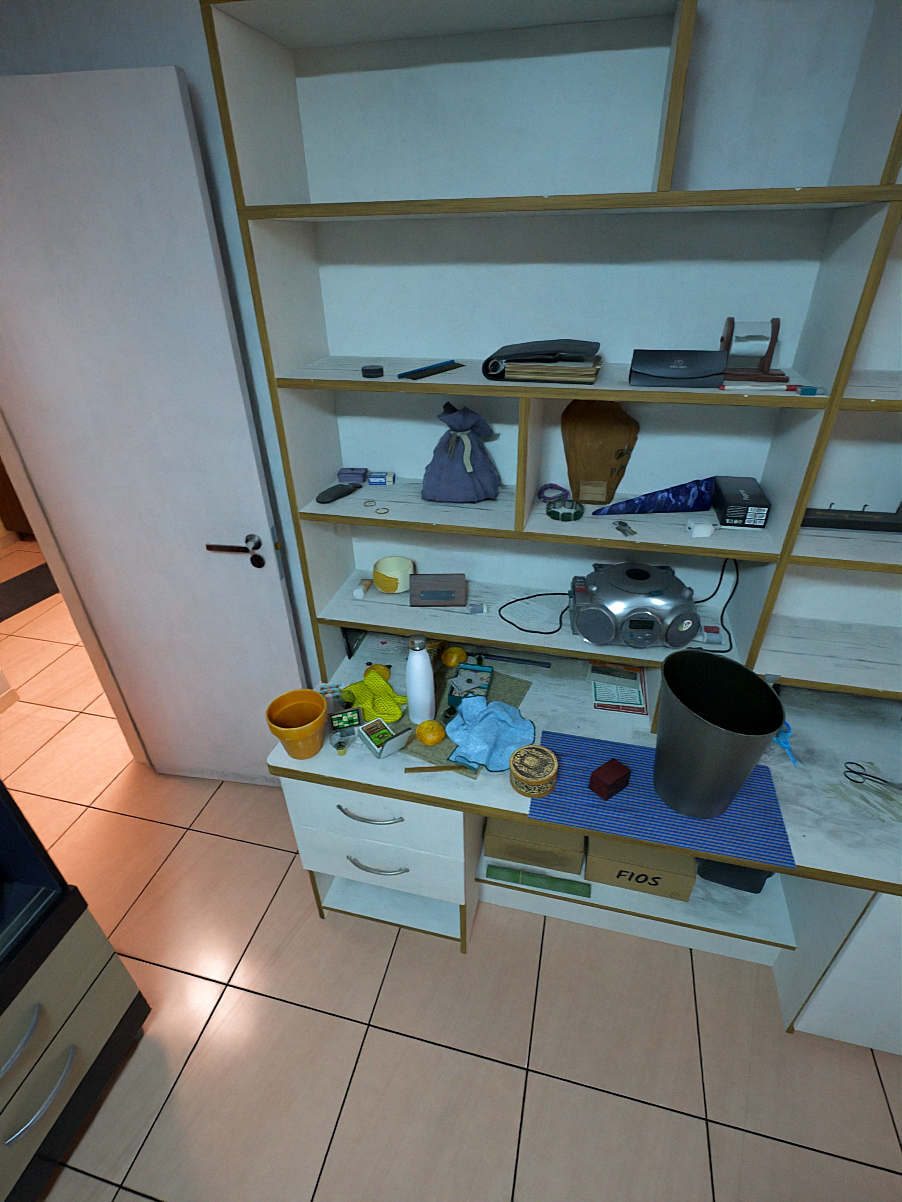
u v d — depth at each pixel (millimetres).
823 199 862
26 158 1238
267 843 2053
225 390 1443
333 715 1463
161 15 1167
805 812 1264
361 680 1668
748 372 1135
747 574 1368
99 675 2142
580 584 1444
